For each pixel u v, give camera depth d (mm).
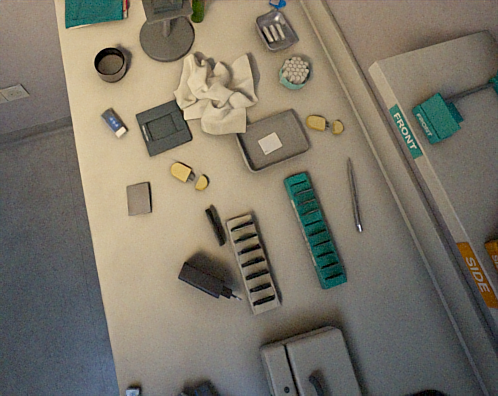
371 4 614
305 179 645
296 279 598
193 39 782
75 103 724
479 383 537
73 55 767
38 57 1151
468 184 348
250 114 715
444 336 563
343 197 651
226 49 773
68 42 780
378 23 608
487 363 518
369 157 680
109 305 583
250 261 606
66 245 1460
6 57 1103
